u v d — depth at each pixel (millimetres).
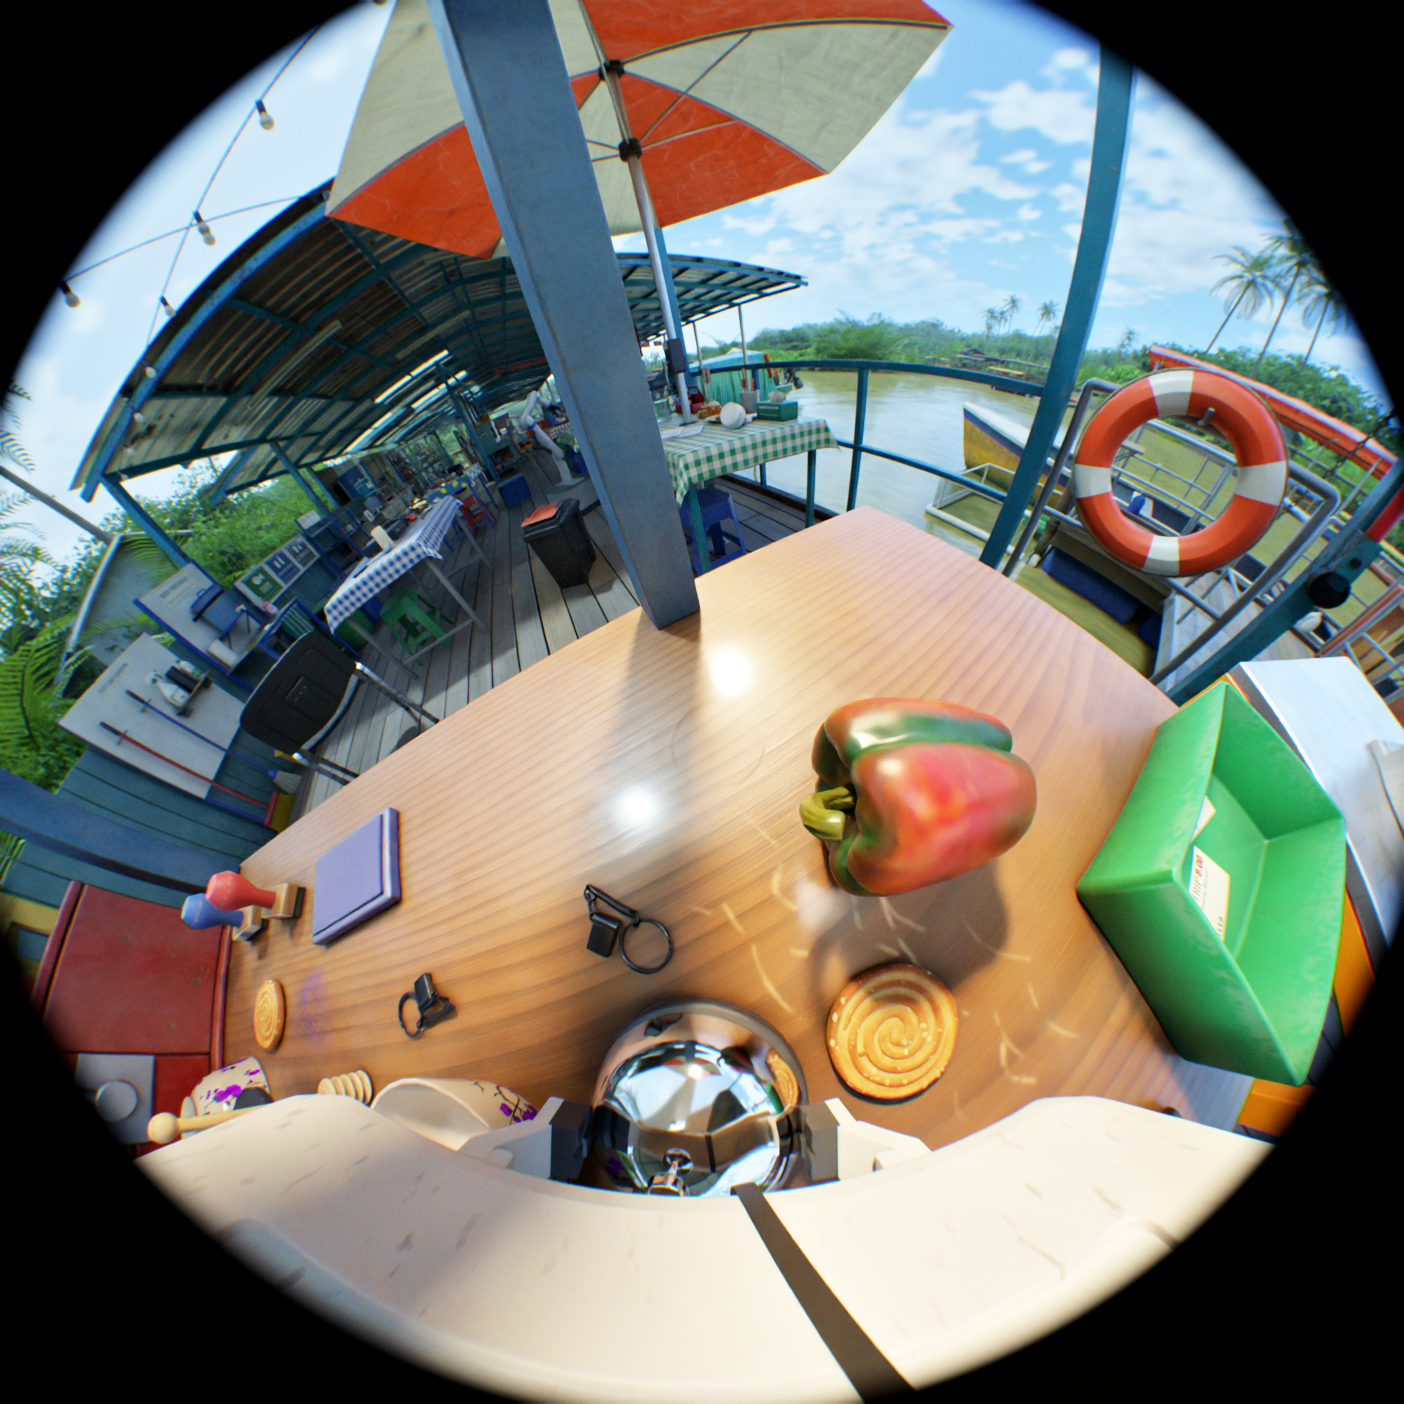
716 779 161
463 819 167
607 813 158
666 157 534
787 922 112
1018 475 734
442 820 168
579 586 1902
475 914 129
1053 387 477
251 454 1500
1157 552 416
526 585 2087
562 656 244
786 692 185
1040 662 156
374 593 1220
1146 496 1714
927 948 91
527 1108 58
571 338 93
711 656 214
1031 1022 56
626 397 122
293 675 696
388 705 1604
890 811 73
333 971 100
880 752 85
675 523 184
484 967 111
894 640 193
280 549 1702
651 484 160
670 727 185
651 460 151
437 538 1459
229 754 940
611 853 145
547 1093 72
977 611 194
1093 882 72
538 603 1934
